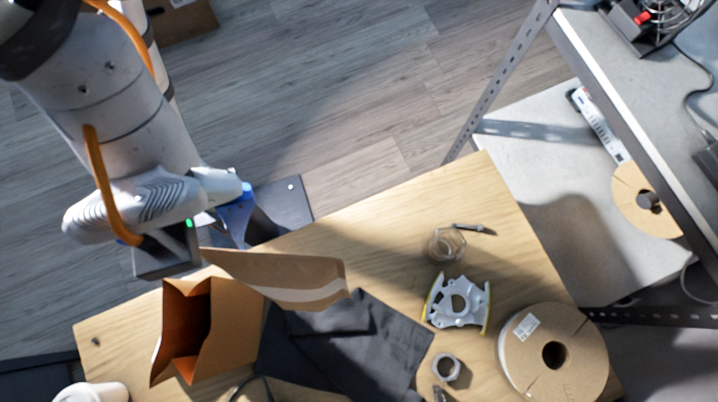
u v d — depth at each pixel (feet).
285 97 5.869
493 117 3.621
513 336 2.443
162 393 2.562
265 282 1.491
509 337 2.442
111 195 0.790
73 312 5.073
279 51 6.074
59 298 5.119
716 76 1.977
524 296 2.717
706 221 1.784
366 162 5.599
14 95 5.886
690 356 2.723
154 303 2.709
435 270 2.764
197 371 1.772
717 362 2.495
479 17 6.228
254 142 5.682
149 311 2.696
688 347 2.864
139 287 5.153
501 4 6.291
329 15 6.243
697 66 1.992
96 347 2.636
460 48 6.082
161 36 5.880
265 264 1.381
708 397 2.189
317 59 6.036
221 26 6.194
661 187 1.921
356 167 5.580
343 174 5.553
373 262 2.779
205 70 5.990
